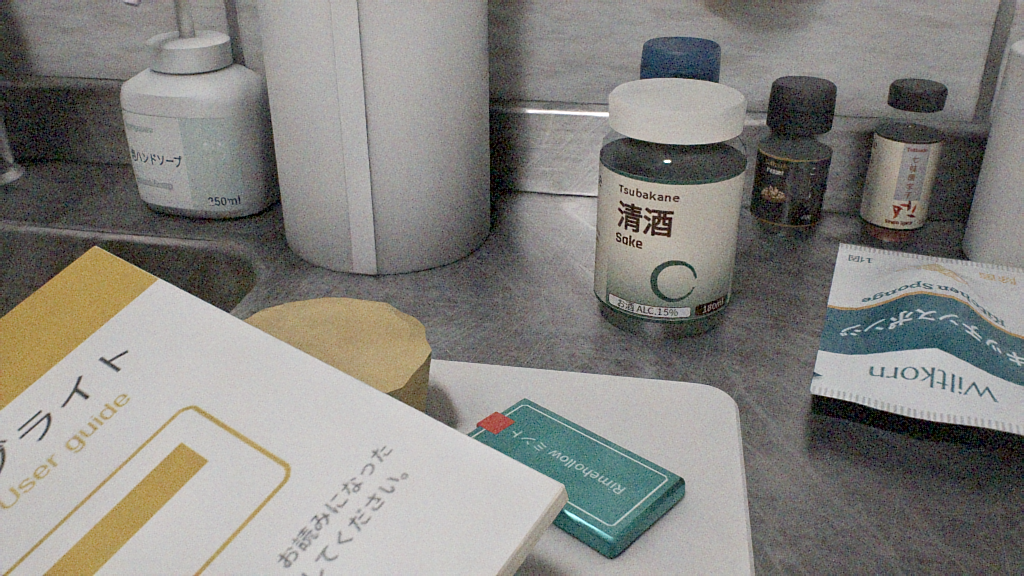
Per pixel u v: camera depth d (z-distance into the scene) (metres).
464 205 0.466
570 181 0.556
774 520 0.297
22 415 0.266
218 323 0.275
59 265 0.525
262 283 0.452
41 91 0.598
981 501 0.305
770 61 0.518
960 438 0.337
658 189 0.365
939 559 0.281
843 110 0.522
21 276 0.534
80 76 0.605
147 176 0.520
